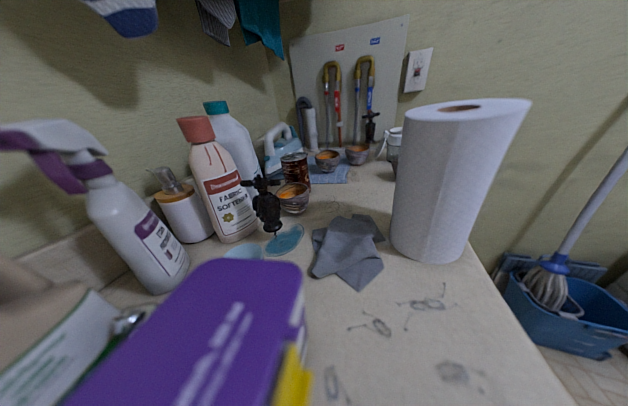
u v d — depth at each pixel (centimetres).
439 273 33.9
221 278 21.0
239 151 46.0
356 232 40.2
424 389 22.8
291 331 16.0
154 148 46.3
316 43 81.9
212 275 21.5
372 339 26.6
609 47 72.6
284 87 93.8
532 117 82.8
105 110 39.5
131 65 43.2
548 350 106.6
